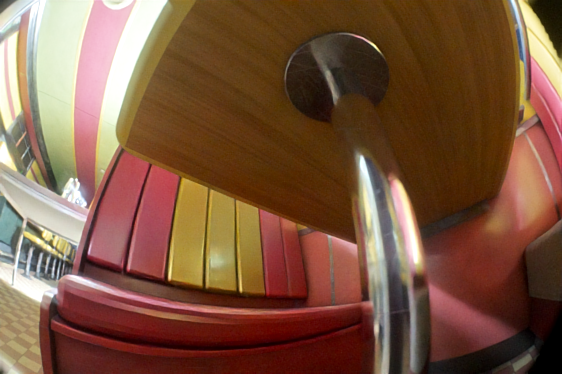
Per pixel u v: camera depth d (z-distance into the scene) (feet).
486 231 1.602
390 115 0.912
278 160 1.268
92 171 13.677
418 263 0.332
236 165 1.317
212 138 1.114
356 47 0.624
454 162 1.160
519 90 0.463
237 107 0.938
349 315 2.090
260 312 1.458
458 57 0.531
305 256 3.959
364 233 0.428
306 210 1.834
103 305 0.759
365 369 0.284
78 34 4.721
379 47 0.621
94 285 0.804
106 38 5.438
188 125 1.028
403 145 1.085
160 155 1.229
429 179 1.370
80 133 9.958
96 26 4.781
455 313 1.543
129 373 0.708
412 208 0.406
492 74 0.504
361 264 0.418
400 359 0.240
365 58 0.657
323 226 2.157
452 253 1.935
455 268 1.820
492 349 0.775
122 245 1.933
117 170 2.313
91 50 5.667
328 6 0.516
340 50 0.646
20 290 2.500
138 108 0.903
